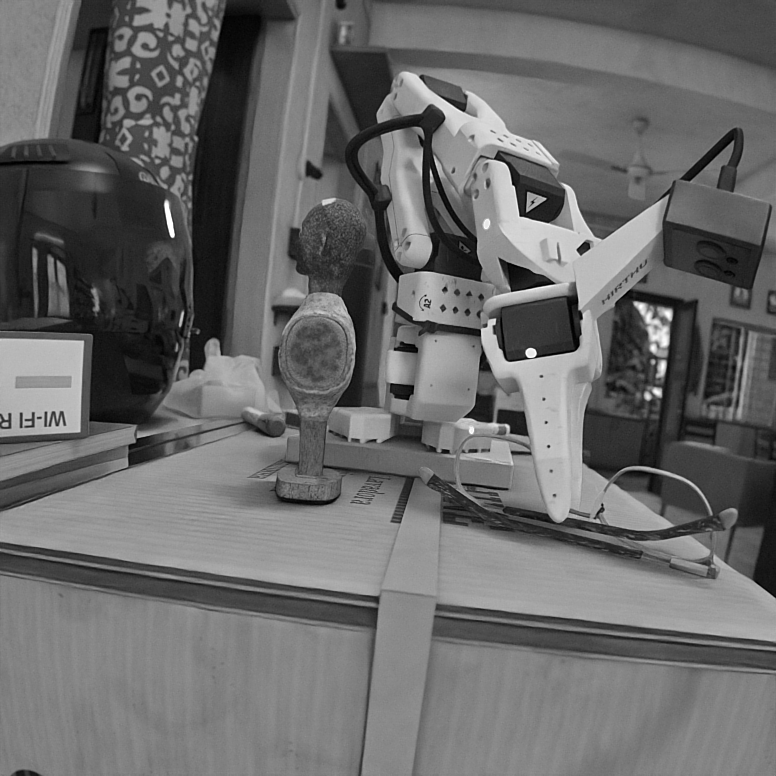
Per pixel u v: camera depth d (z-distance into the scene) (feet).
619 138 13.278
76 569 0.669
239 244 6.012
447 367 1.180
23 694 0.698
